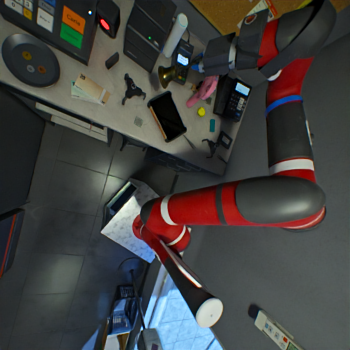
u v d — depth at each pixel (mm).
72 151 1230
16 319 1302
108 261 1531
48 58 525
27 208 1184
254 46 337
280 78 376
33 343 1395
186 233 564
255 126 839
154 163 1526
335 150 510
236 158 907
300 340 471
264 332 542
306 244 516
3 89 643
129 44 556
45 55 521
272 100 424
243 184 277
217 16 623
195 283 372
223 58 384
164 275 1456
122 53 614
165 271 1451
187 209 357
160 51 545
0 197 817
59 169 1218
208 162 887
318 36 285
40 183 1186
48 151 1168
